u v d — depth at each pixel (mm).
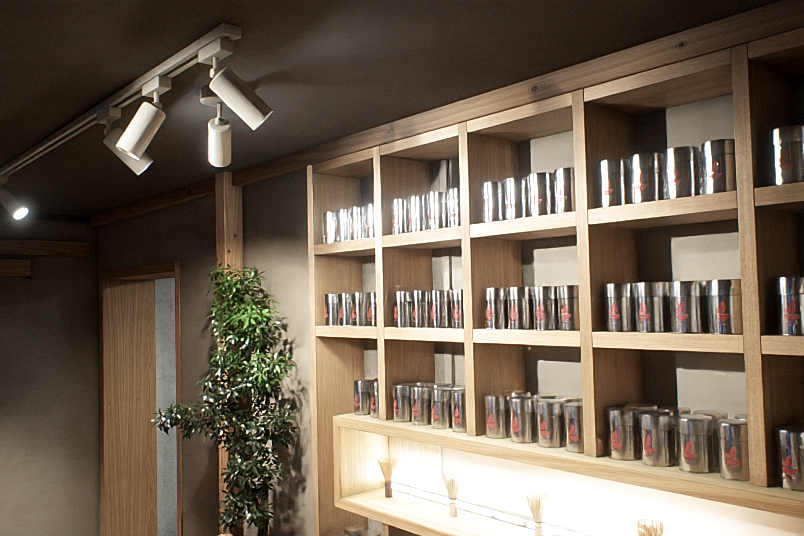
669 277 1621
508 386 1878
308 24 1298
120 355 3972
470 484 1999
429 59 1504
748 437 1283
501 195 1772
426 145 1959
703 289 1387
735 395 1507
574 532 1738
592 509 1701
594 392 1529
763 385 1271
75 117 1895
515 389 1897
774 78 1375
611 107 1608
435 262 2191
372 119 1993
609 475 1438
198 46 1354
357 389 2160
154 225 3413
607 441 1553
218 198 2753
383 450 2246
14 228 3734
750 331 1283
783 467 1248
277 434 2351
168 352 4260
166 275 3609
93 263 3994
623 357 1613
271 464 2396
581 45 1442
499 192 1770
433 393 1906
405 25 1314
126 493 3957
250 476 2295
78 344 3920
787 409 1338
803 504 1167
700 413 1439
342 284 2404
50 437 3802
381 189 2078
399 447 2218
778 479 1262
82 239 3961
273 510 2574
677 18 1312
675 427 1483
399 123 2005
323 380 2333
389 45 1415
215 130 1675
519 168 1953
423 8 1239
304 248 2440
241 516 2313
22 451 3708
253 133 2124
